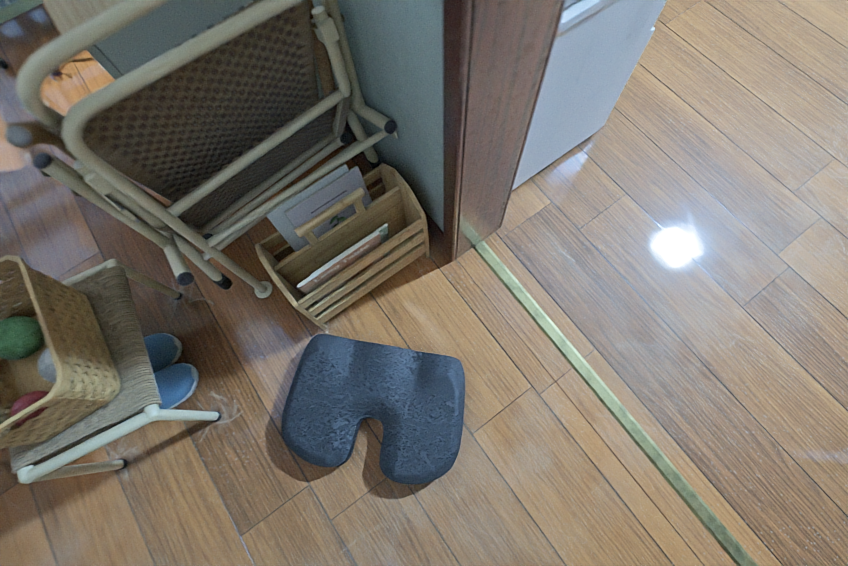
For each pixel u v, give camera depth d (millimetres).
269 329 1192
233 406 1127
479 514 1017
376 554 999
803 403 1064
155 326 1210
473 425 1085
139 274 1056
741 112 1360
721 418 1061
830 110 1348
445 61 584
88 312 920
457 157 753
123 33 800
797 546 964
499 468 1049
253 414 1118
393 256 1076
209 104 769
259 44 722
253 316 1207
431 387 1045
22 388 871
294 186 955
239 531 1027
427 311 1189
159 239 898
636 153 1326
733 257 1200
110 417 853
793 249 1200
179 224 818
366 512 1029
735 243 1213
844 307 1139
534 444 1063
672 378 1099
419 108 799
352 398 1046
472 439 1074
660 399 1084
